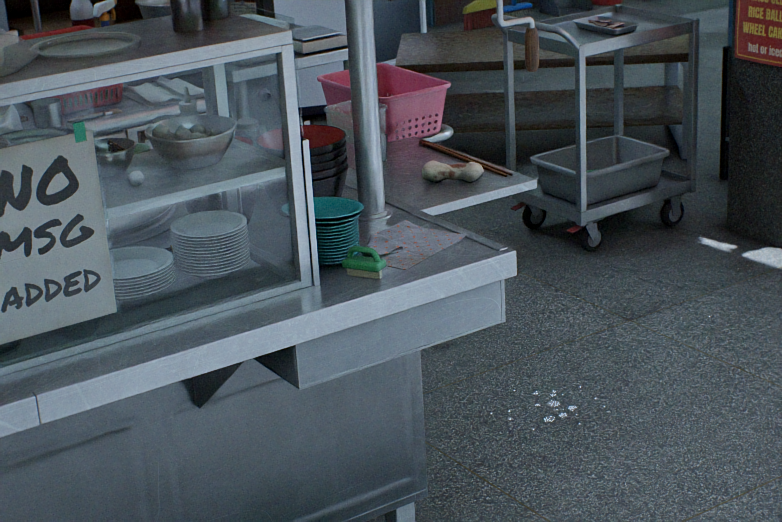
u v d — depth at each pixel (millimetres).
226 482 2704
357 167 2741
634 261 4770
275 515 2793
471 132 5784
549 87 7006
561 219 5200
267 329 2298
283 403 2729
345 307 2374
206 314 2356
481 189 2905
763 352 4057
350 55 2661
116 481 2568
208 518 2704
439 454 3605
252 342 2289
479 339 4250
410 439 2929
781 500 3309
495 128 5784
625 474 3460
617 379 3947
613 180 4890
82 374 2172
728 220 4995
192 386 2604
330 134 2818
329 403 2793
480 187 2917
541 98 6185
